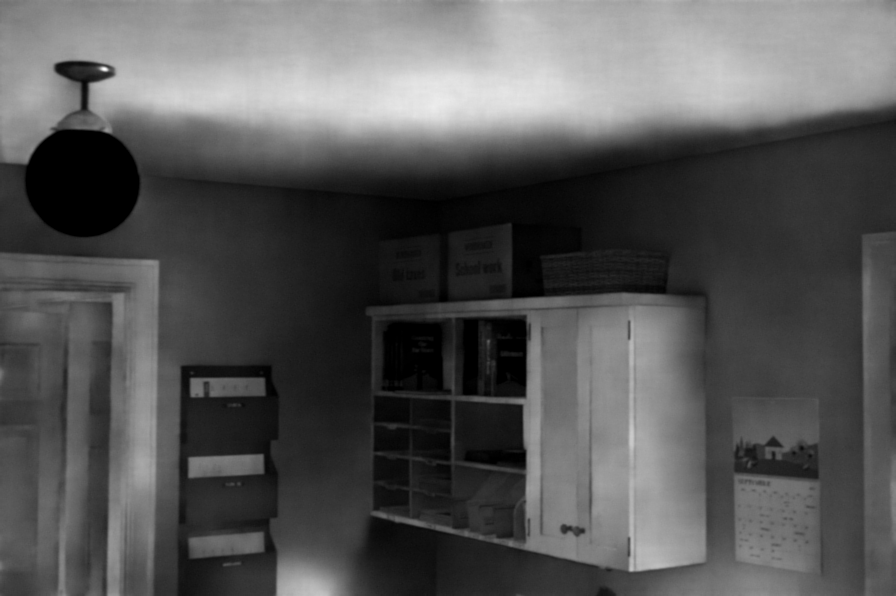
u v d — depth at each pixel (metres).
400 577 4.671
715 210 3.603
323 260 4.530
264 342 4.388
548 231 3.981
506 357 4.034
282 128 3.280
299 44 2.383
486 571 4.492
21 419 5.461
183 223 4.233
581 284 3.669
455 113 3.060
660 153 3.651
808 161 3.326
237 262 4.340
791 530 3.333
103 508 4.291
